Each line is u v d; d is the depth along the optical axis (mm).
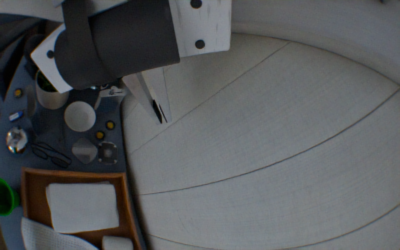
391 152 54
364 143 89
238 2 184
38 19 457
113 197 349
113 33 55
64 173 267
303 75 153
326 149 126
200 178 257
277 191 162
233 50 234
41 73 281
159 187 341
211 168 243
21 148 216
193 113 285
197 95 283
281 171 163
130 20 54
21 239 107
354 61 99
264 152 184
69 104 403
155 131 372
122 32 56
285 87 171
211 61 267
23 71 291
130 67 70
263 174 180
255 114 200
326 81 131
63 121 367
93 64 61
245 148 205
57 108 361
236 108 223
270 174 173
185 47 85
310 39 129
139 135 434
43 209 207
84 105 427
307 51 148
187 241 257
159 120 178
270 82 187
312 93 145
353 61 100
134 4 54
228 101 234
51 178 266
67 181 297
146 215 380
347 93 110
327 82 130
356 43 75
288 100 168
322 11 98
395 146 50
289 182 153
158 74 122
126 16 54
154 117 171
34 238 127
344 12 77
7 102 224
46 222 194
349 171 98
